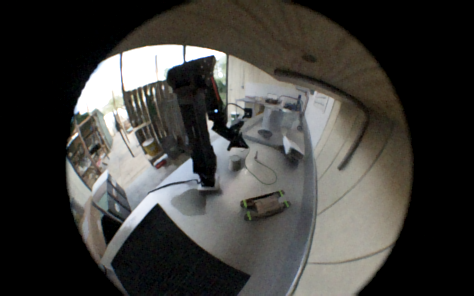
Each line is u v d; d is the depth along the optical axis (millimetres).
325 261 83
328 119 321
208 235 258
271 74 194
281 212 323
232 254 221
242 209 332
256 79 2133
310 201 272
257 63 112
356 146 122
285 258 204
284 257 206
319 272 74
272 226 287
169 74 117
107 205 373
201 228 272
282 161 528
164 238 217
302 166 506
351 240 62
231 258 211
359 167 108
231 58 1895
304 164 520
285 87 1936
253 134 729
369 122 76
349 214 98
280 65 101
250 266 194
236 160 434
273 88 2107
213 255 212
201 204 334
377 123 52
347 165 154
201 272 161
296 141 719
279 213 320
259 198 356
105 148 1787
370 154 78
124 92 553
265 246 239
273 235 264
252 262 203
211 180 352
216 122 406
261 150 592
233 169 451
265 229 280
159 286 79
